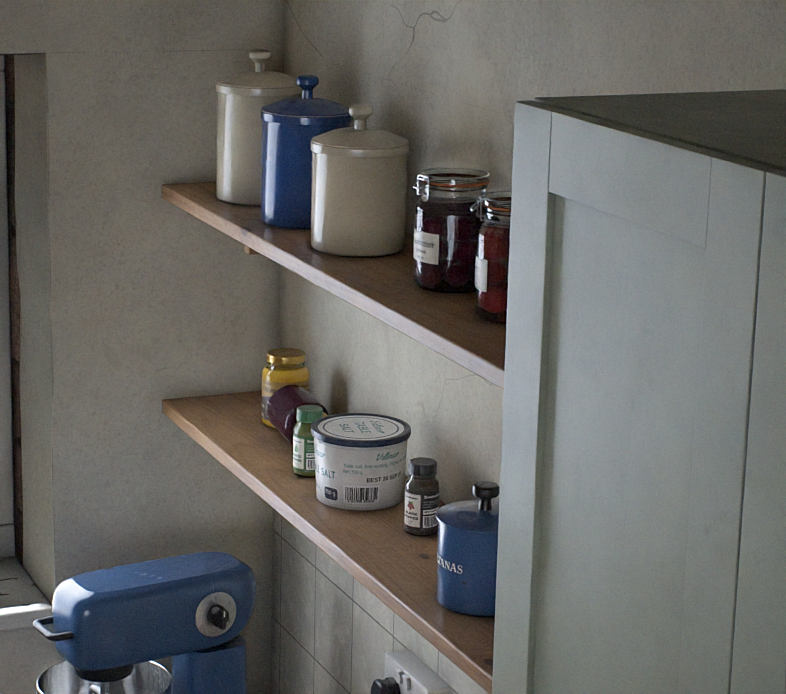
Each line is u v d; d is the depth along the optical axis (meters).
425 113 2.785
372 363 3.021
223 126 3.016
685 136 1.652
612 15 2.313
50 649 3.332
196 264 3.275
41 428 3.310
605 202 1.722
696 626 1.640
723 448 1.584
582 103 1.833
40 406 3.303
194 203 3.044
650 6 2.237
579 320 1.795
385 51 2.892
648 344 1.690
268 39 3.238
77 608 3.005
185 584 3.076
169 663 3.425
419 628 2.403
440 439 2.821
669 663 1.699
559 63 2.437
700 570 1.628
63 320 3.210
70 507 3.287
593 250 1.763
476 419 2.713
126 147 3.184
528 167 1.843
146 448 3.313
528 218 1.850
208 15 3.189
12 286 3.403
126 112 3.171
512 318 1.894
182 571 3.110
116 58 3.144
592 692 1.825
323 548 2.667
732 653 1.599
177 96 3.198
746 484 1.558
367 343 3.033
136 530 3.342
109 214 3.199
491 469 2.680
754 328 1.536
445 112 2.728
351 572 2.585
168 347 3.291
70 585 3.051
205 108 3.221
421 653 2.910
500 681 1.977
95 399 3.261
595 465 1.788
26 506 3.447
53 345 3.214
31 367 3.346
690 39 2.168
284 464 2.956
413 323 2.352
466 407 2.741
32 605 3.311
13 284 3.396
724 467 1.585
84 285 3.211
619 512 1.756
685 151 1.602
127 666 3.071
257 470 2.925
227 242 3.288
